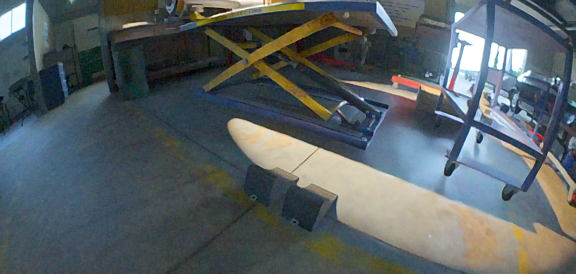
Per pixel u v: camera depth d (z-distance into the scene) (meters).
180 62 2.791
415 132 1.102
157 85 2.260
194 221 0.519
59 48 2.749
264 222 0.537
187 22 2.295
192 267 0.390
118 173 0.672
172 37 2.711
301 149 0.893
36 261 0.182
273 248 0.462
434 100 1.427
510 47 0.524
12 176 0.411
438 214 0.521
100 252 0.347
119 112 1.376
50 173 0.573
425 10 3.157
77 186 0.551
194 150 0.863
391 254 0.423
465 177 0.682
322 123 1.124
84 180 0.594
